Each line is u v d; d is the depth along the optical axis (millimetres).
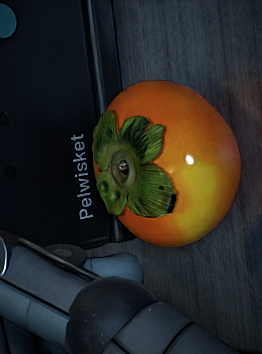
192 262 456
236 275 432
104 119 408
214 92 426
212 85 426
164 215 390
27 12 433
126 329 213
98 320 218
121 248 501
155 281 482
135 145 390
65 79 447
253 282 424
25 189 431
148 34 457
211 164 382
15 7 429
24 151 431
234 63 413
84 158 453
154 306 219
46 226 439
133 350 209
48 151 440
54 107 442
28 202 432
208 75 427
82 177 452
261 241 416
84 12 457
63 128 446
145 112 392
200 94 409
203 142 382
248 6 401
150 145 384
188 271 459
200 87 433
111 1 467
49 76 441
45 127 439
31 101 434
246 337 433
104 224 461
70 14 449
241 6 405
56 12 444
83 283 229
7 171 424
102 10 462
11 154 426
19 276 232
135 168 397
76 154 450
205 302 453
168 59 448
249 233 421
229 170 388
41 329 228
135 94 401
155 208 389
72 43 450
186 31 435
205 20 424
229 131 396
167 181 382
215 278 444
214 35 420
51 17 442
